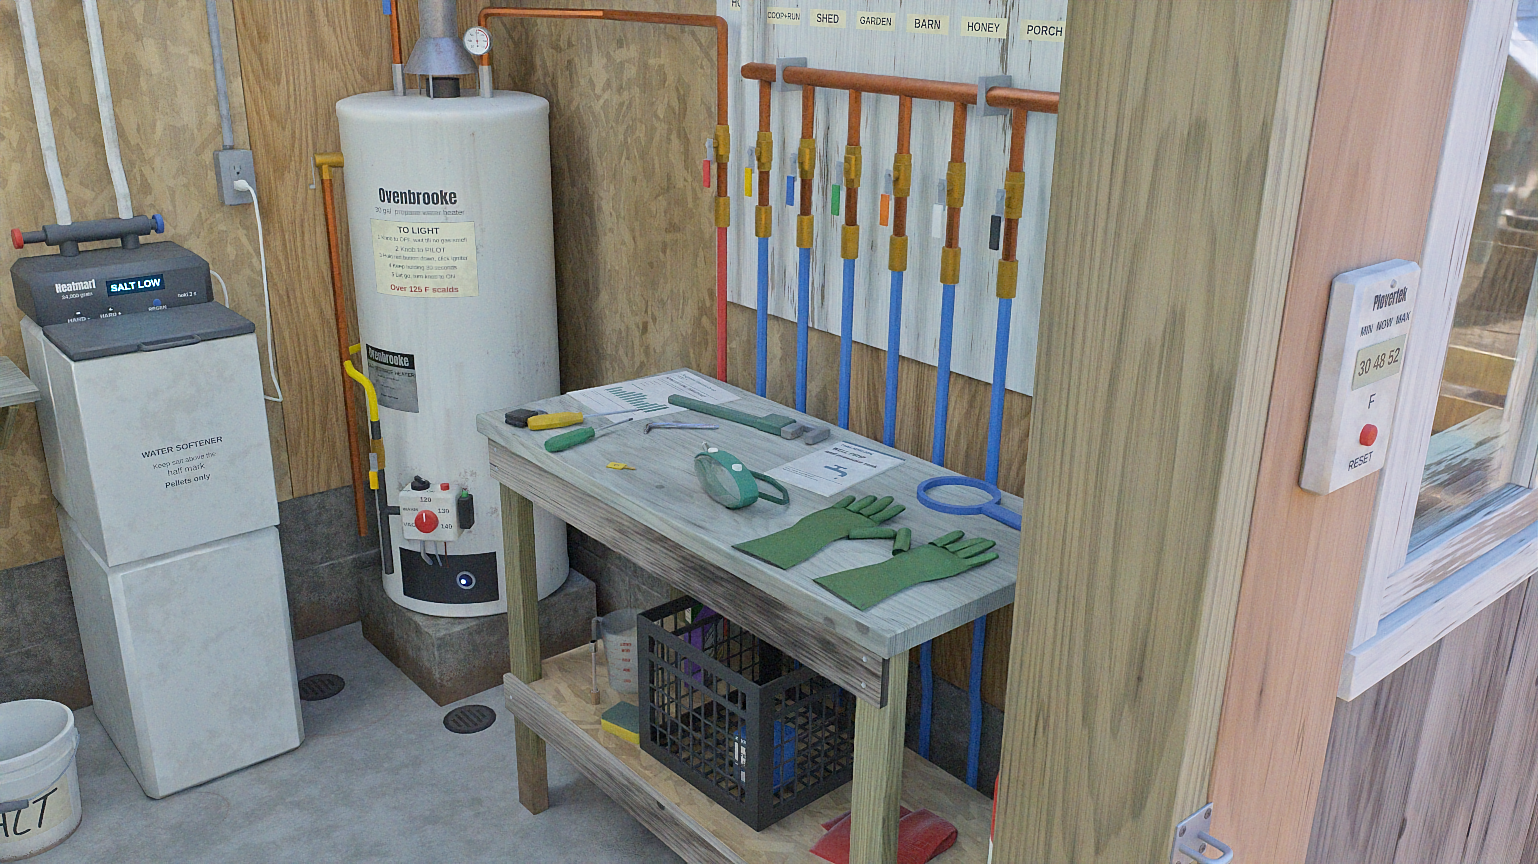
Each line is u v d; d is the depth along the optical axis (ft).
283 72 9.709
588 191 10.081
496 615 10.225
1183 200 2.406
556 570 10.561
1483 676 3.867
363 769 9.316
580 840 8.593
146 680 8.614
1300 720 3.021
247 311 10.021
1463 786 4.041
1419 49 2.496
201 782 9.104
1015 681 3.008
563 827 8.720
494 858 8.410
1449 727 3.788
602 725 7.974
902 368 7.803
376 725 9.854
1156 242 2.470
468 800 8.988
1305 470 2.634
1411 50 2.476
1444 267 2.832
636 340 10.004
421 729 9.810
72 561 9.215
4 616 9.478
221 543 8.719
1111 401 2.629
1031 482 2.841
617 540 7.047
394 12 9.306
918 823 7.112
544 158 9.538
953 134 6.798
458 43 9.316
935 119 7.100
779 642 6.080
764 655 8.343
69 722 8.467
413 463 9.743
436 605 10.117
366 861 8.366
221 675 8.950
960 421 7.525
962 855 6.905
